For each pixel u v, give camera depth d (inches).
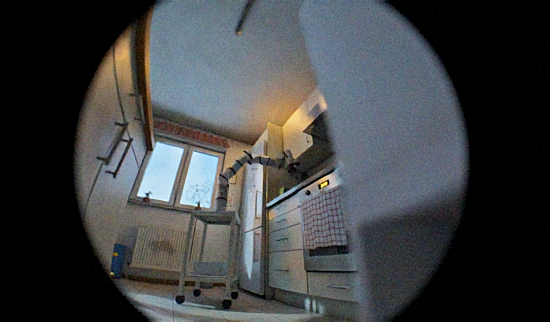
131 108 22.52
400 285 4.78
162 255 78.71
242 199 113.01
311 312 41.32
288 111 111.99
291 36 72.84
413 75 4.00
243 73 88.92
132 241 77.68
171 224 90.41
